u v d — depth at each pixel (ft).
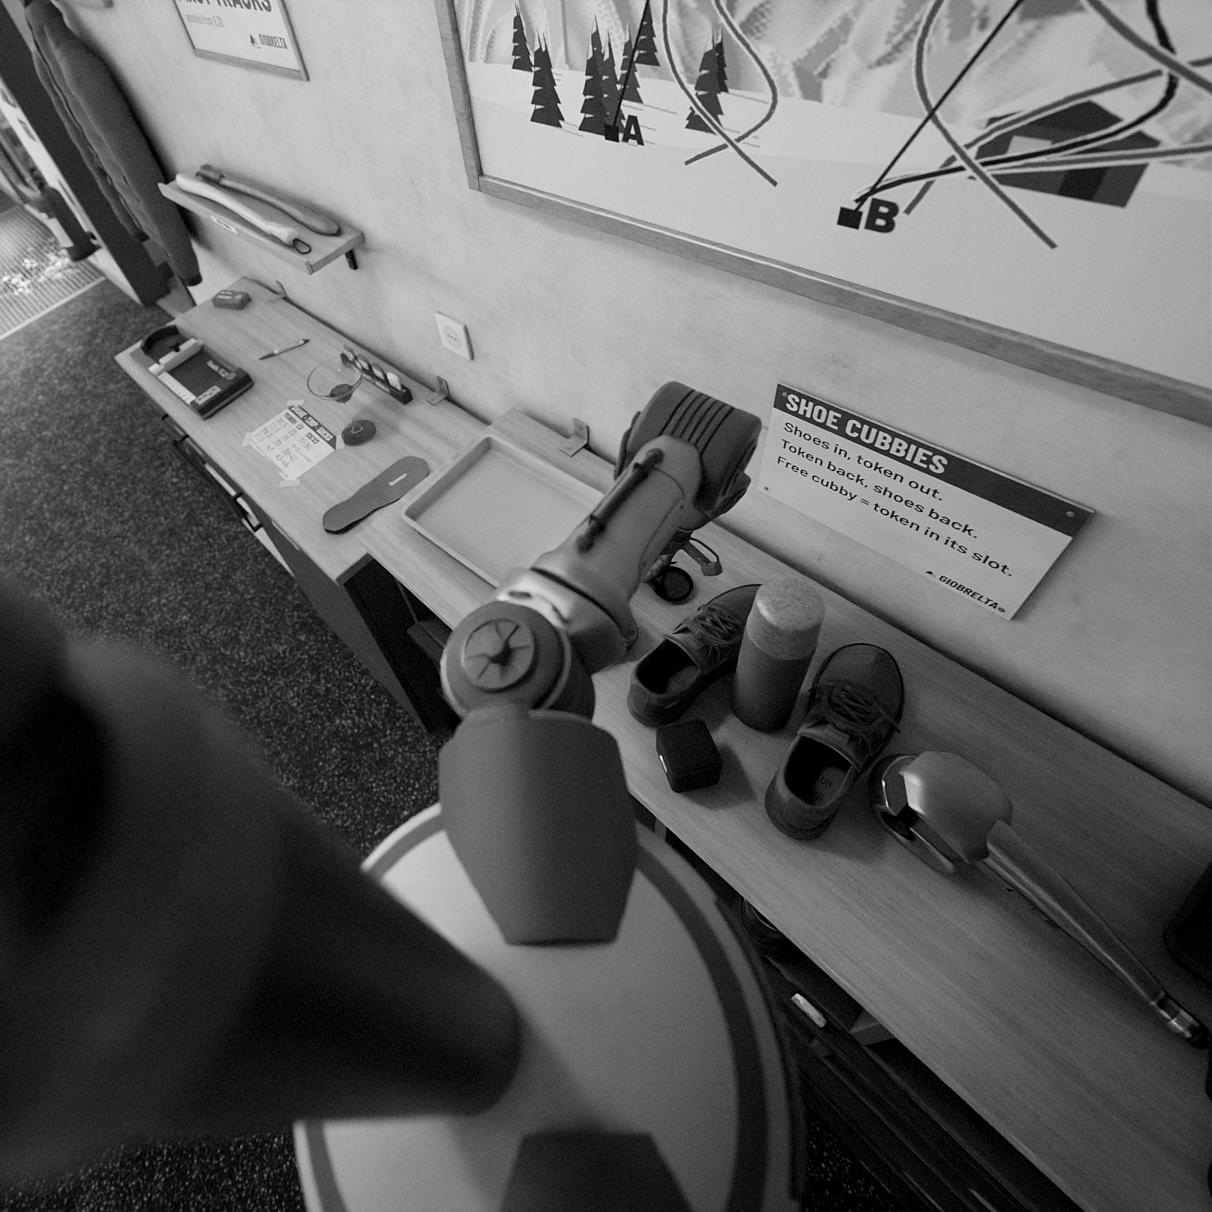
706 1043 1.006
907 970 2.243
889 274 2.076
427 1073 0.599
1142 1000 2.032
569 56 2.460
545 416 4.236
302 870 0.371
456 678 1.446
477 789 1.253
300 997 0.357
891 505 2.629
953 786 2.233
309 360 5.749
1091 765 2.492
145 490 9.602
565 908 1.092
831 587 3.205
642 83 2.308
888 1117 3.363
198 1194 4.725
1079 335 1.800
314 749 6.611
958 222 1.851
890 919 2.335
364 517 4.484
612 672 3.100
